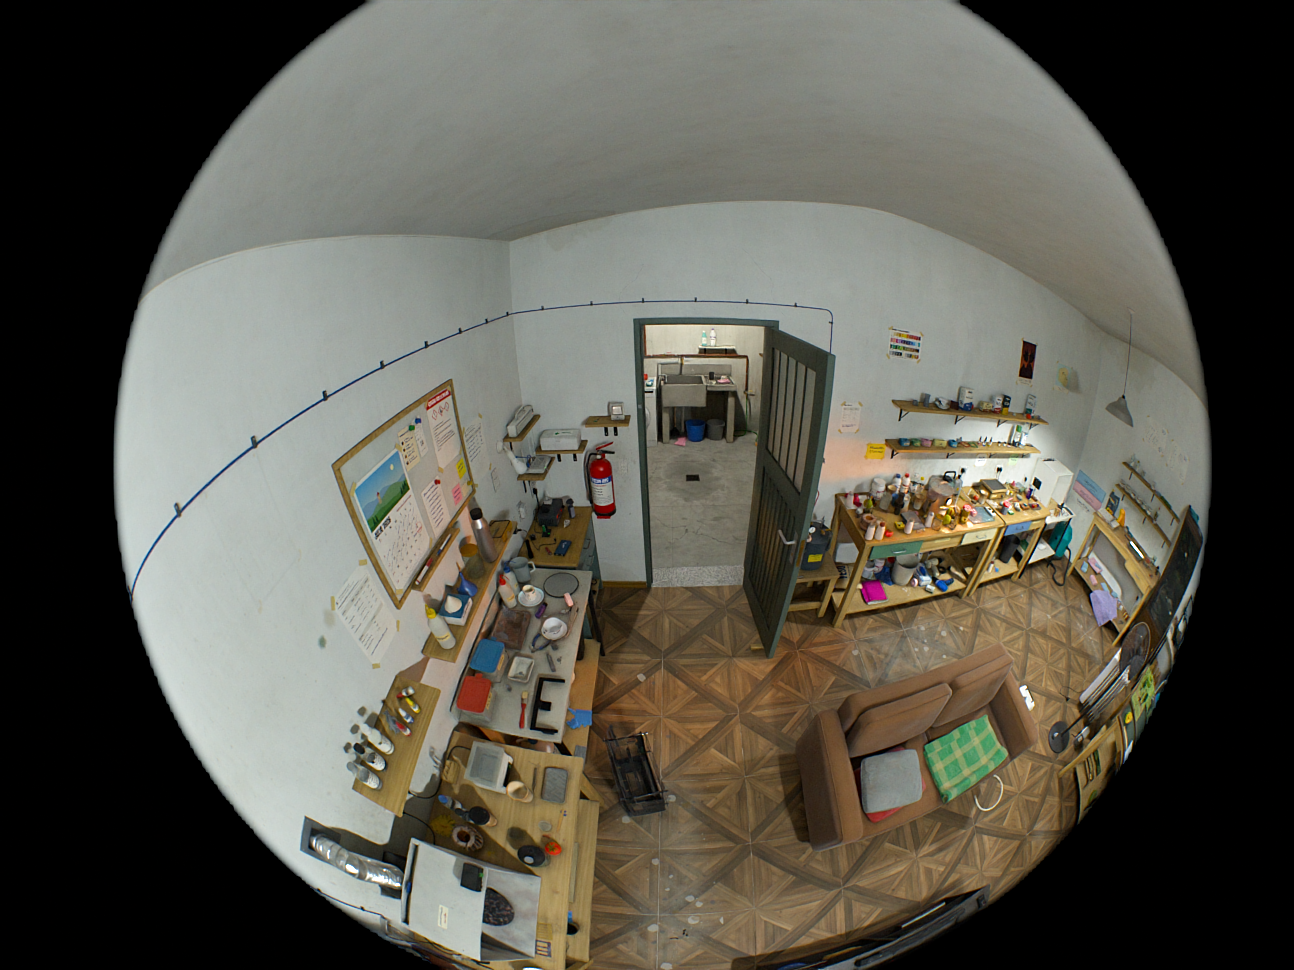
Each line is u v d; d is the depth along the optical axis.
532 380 2.366
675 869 1.082
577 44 0.267
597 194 1.333
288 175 0.220
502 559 2.054
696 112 0.600
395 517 1.093
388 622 0.975
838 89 0.406
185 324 0.179
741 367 5.553
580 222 1.912
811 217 1.854
